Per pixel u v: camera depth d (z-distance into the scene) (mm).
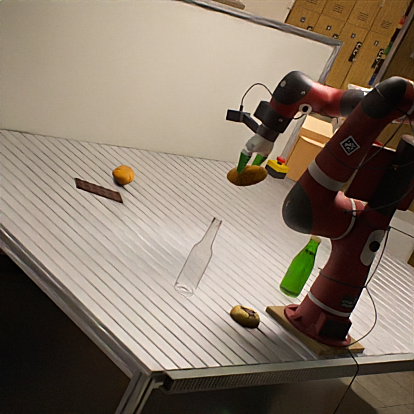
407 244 5250
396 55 5748
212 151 4354
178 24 3864
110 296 2774
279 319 3105
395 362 3254
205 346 2749
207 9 3919
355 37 9846
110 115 3881
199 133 4245
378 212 3000
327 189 2909
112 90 3824
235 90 4250
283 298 3301
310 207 2937
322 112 3194
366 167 2927
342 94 3151
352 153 2852
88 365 3606
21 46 3466
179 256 3243
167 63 3930
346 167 2874
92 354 3688
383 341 3339
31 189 3215
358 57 10033
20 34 3439
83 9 3550
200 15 3911
